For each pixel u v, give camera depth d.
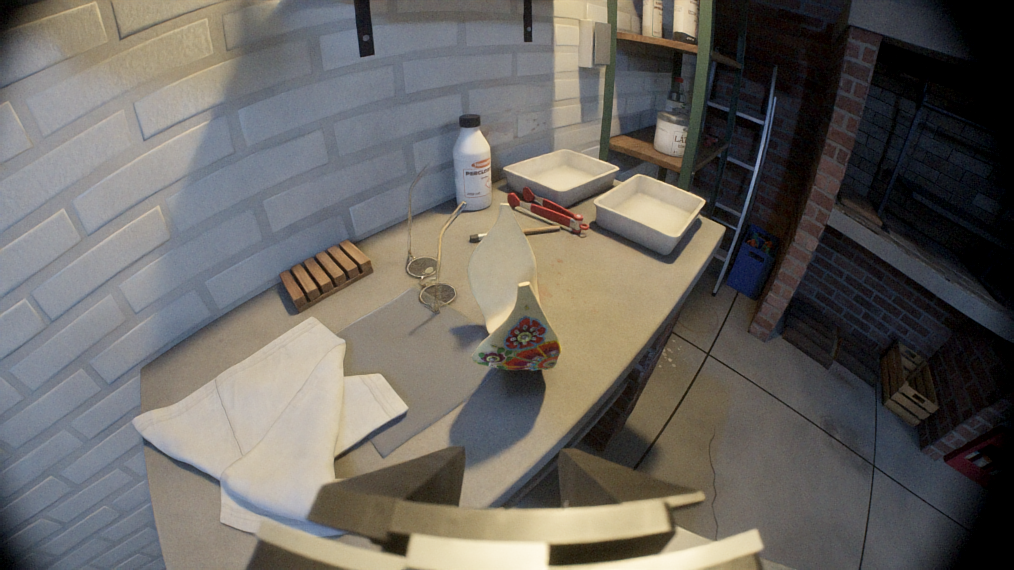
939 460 0.581
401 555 0.054
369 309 0.452
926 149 0.624
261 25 0.296
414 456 0.298
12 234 0.150
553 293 0.463
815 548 0.601
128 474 0.362
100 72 0.173
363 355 0.392
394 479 0.077
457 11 0.476
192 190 0.343
